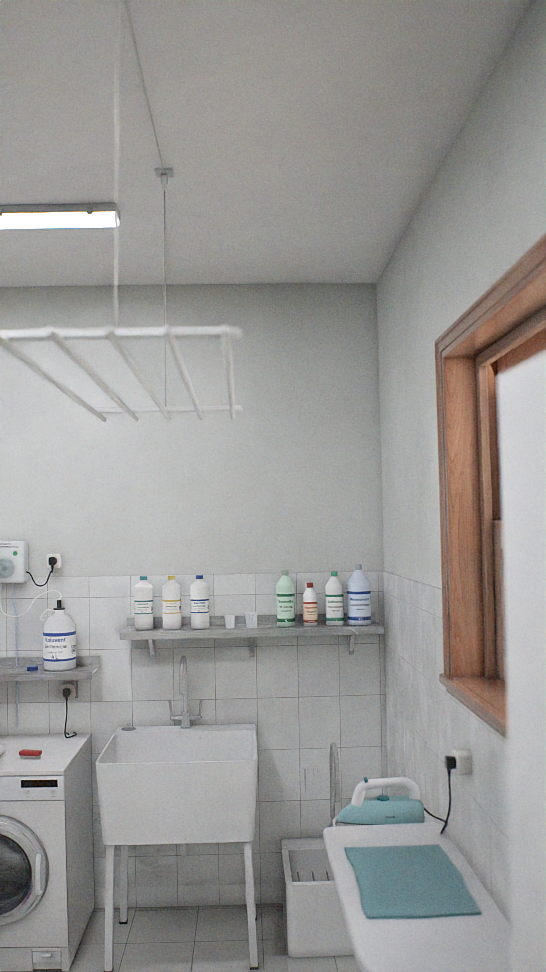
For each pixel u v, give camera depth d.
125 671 3.707
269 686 3.731
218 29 1.834
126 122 2.263
